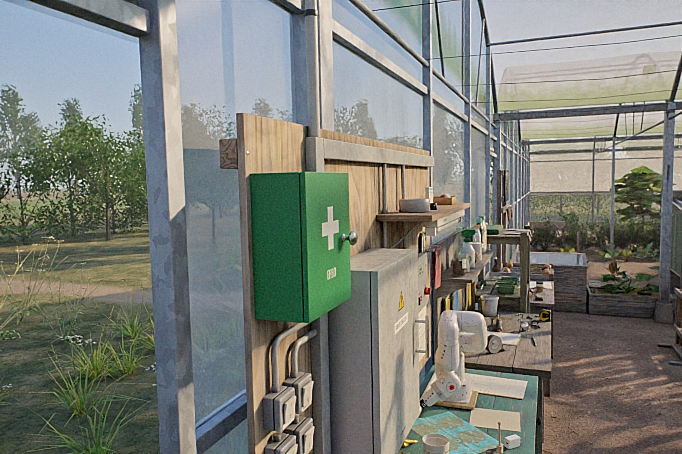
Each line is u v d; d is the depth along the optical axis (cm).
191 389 104.1
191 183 1636.8
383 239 190.2
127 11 89.9
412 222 235.3
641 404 427.4
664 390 454.5
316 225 107.9
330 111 161.7
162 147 96.6
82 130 1739.4
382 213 192.8
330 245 114.8
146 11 94.0
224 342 570.7
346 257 124.1
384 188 188.4
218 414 120.2
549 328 336.9
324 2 156.6
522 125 1326.3
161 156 96.9
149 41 95.6
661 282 656.6
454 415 215.7
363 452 140.3
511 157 994.1
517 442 189.6
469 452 186.5
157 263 99.3
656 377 483.4
